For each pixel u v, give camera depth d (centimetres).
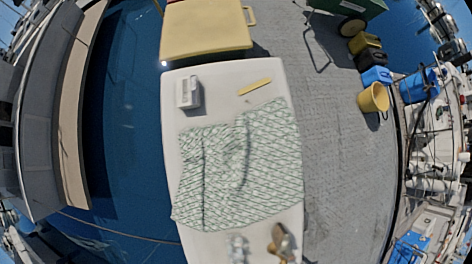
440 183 44.4
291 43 125.0
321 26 127.2
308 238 106.3
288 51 124.2
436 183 50.9
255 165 55.7
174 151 57.7
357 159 112.1
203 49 57.5
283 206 53.6
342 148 114.9
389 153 110.5
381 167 109.6
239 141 56.6
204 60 66.2
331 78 120.5
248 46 57.7
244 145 52.7
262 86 59.1
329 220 107.3
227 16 59.2
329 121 116.6
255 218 53.5
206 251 52.7
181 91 54.6
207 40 57.9
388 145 111.5
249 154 55.6
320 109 117.9
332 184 111.0
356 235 102.8
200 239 53.4
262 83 58.7
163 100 60.0
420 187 76.3
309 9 130.2
